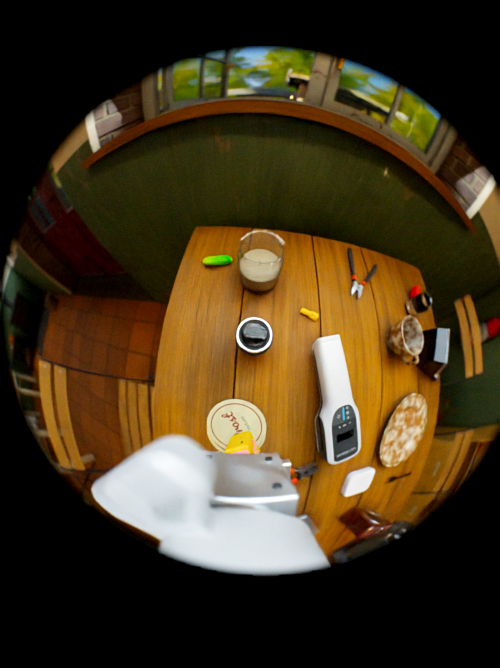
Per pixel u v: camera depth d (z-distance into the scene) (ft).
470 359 0.963
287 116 0.472
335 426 0.613
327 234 1.450
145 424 1.361
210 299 0.984
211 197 1.113
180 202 1.120
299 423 0.770
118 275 3.613
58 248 1.816
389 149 0.443
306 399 0.824
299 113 0.401
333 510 0.470
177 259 1.930
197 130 0.532
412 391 0.853
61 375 0.581
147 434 1.311
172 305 0.947
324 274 1.126
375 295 1.115
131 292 3.474
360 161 0.678
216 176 0.925
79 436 1.485
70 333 2.711
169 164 0.744
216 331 0.919
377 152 0.554
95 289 3.370
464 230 0.674
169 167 0.770
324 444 0.609
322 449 0.629
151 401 1.495
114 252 1.621
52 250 1.675
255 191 1.073
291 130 0.571
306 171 0.866
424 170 0.429
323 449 0.615
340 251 1.232
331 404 0.651
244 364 0.869
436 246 1.126
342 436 0.597
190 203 1.148
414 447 0.610
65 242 1.776
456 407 1.751
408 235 1.172
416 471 0.512
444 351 0.694
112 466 1.531
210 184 0.990
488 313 1.249
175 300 0.961
